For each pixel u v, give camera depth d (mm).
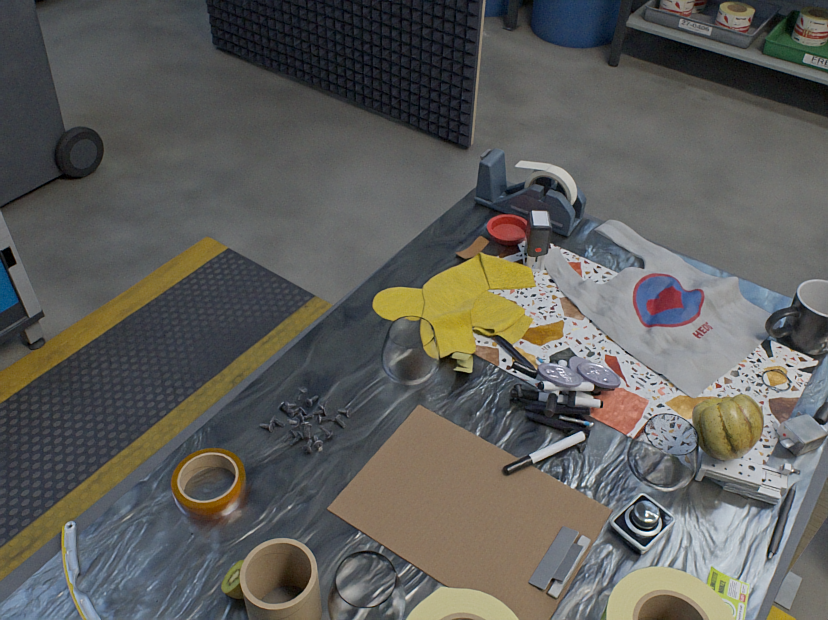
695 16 3797
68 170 3051
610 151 3349
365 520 1090
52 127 2959
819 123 3543
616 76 3828
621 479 1150
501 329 1342
